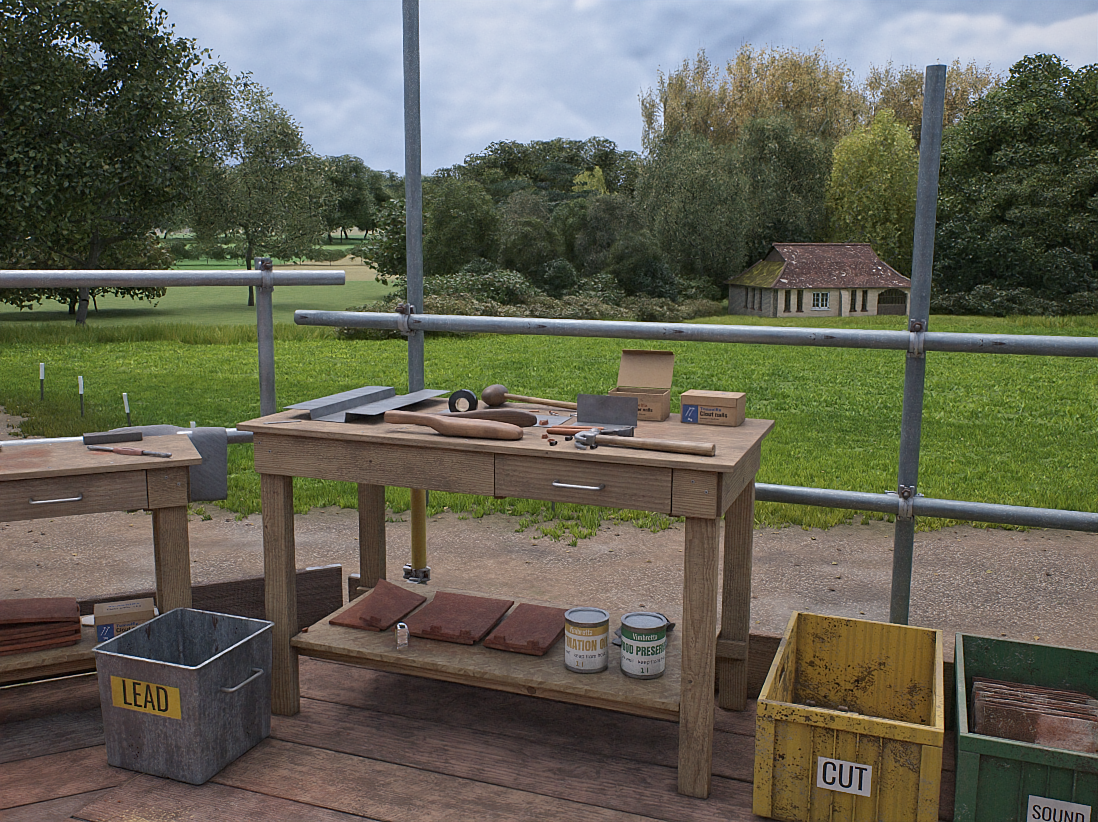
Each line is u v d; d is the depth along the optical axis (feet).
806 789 7.376
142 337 135.212
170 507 8.925
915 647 8.796
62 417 69.867
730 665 9.201
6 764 8.252
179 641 8.972
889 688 8.929
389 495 48.795
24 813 7.557
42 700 9.382
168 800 7.733
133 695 7.988
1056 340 8.137
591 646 8.233
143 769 8.100
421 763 8.282
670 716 7.935
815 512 47.131
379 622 9.117
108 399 77.924
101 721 8.979
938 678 7.772
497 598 9.988
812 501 8.999
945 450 61.270
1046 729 7.932
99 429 65.249
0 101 136.096
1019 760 6.786
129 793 7.830
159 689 7.881
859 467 56.342
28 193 132.640
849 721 7.148
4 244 141.034
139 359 105.370
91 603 9.862
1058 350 8.131
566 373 97.430
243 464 55.751
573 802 7.724
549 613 9.300
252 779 8.036
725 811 7.622
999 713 8.063
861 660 8.978
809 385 90.386
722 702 9.283
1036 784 6.807
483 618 9.202
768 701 7.358
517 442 7.927
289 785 7.948
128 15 140.310
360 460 8.325
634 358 9.348
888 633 8.859
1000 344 8.268
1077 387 93.085
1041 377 98.964
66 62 139.269
